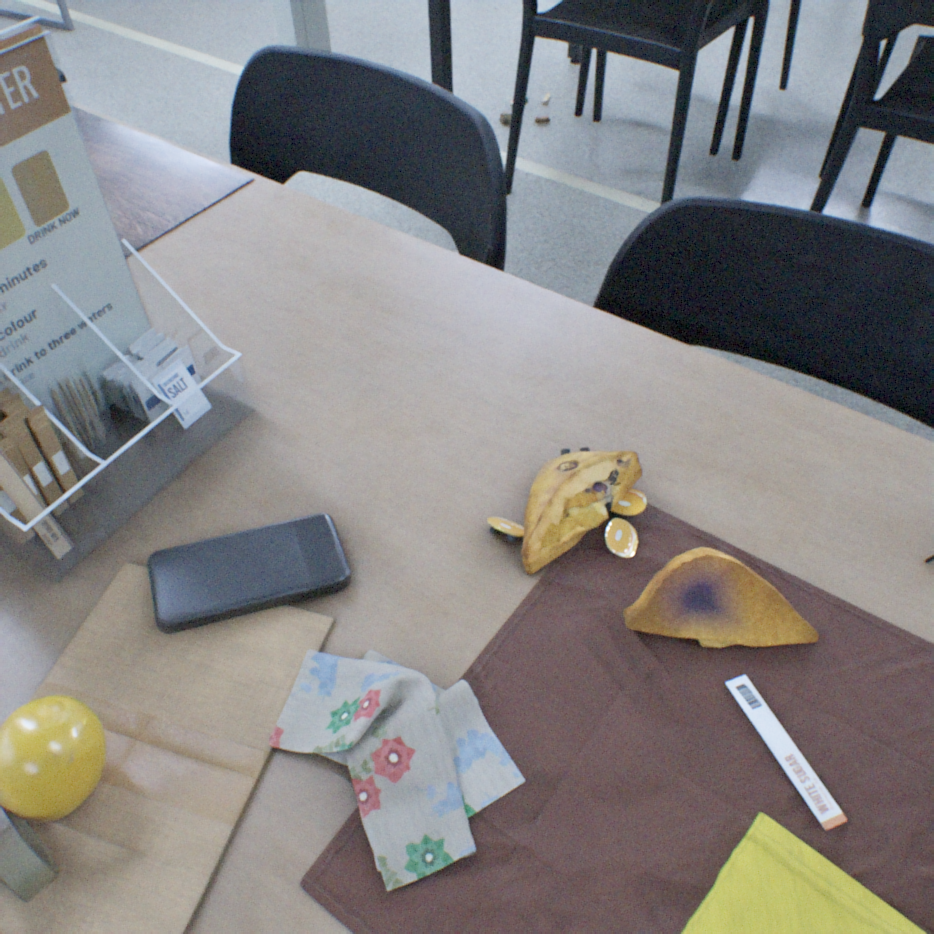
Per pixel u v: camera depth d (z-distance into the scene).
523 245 2.204
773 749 0.523
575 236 2.223
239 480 0.694
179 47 3.136
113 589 0.621
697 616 0.564
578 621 0.593
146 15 3.365
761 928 0.459
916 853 0.484
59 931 0.469
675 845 0.491
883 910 0.462
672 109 2.683
